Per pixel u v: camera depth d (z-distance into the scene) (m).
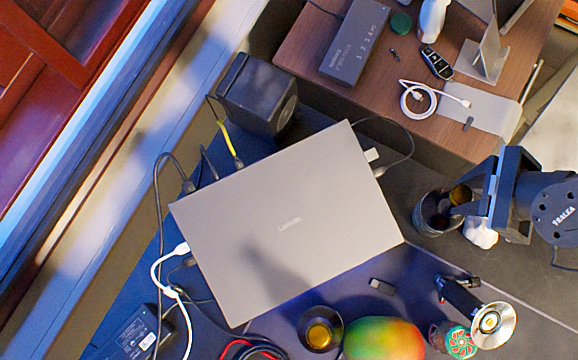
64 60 0.685
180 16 1.062
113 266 1.133
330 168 0.847
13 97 0.738
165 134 1.078
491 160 0.615
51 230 0.990
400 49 1.027
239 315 0.840
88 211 1.043
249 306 0.841
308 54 1.027
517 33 1.031
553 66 1.763
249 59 0.822
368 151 0.859
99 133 1.007
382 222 0.861
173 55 1.076
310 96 1.129
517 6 1.010
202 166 0.926
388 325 0.801
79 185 1.004
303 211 0.845
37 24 0.613
